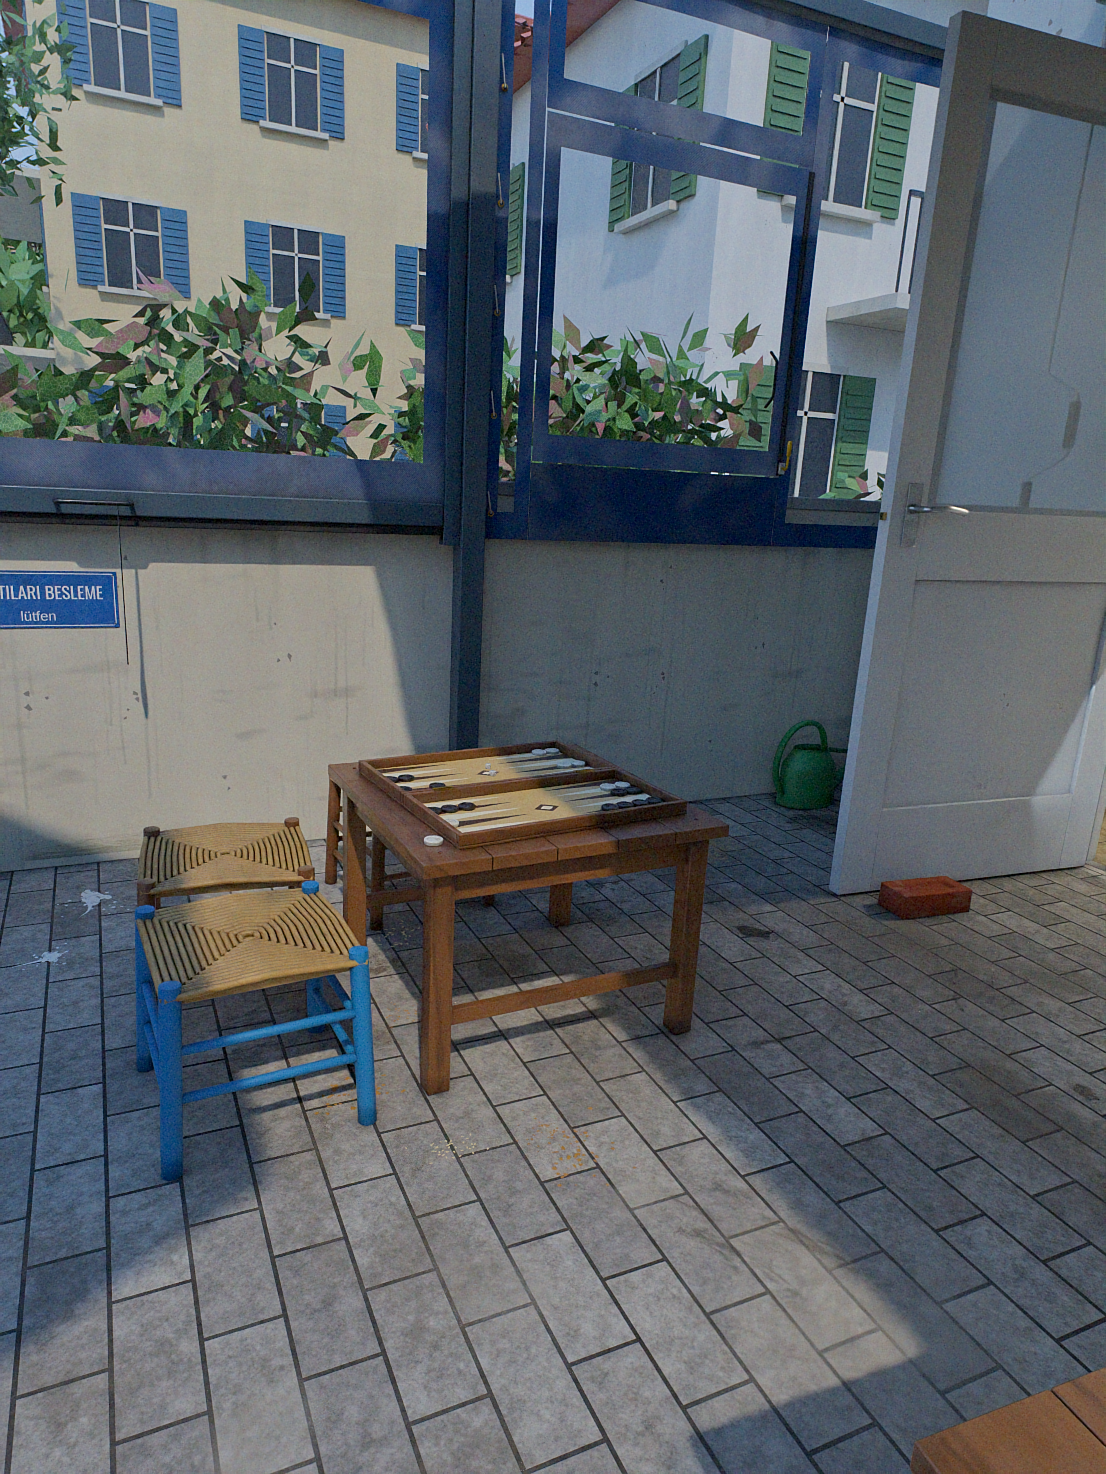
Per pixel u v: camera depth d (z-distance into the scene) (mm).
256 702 2646
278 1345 1180
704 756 3330
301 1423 1086
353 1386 1132
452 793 1825
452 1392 1131
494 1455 1061
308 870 1819
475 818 1732
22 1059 1717
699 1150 1567
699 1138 1596
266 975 1442
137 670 2499
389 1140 1553
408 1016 1914
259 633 2603
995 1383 1181
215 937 1557
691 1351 1200
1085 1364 1214
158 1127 1557
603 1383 1152
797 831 3103
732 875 2713
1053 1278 1346
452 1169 1495
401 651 2781
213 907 1660
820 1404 1140
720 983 2107
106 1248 1313
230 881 1771
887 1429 1115
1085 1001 2114
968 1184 1522
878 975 2180
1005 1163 1576
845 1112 1684
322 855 2706
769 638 3316
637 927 2358
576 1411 1115
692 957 1862
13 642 2366
